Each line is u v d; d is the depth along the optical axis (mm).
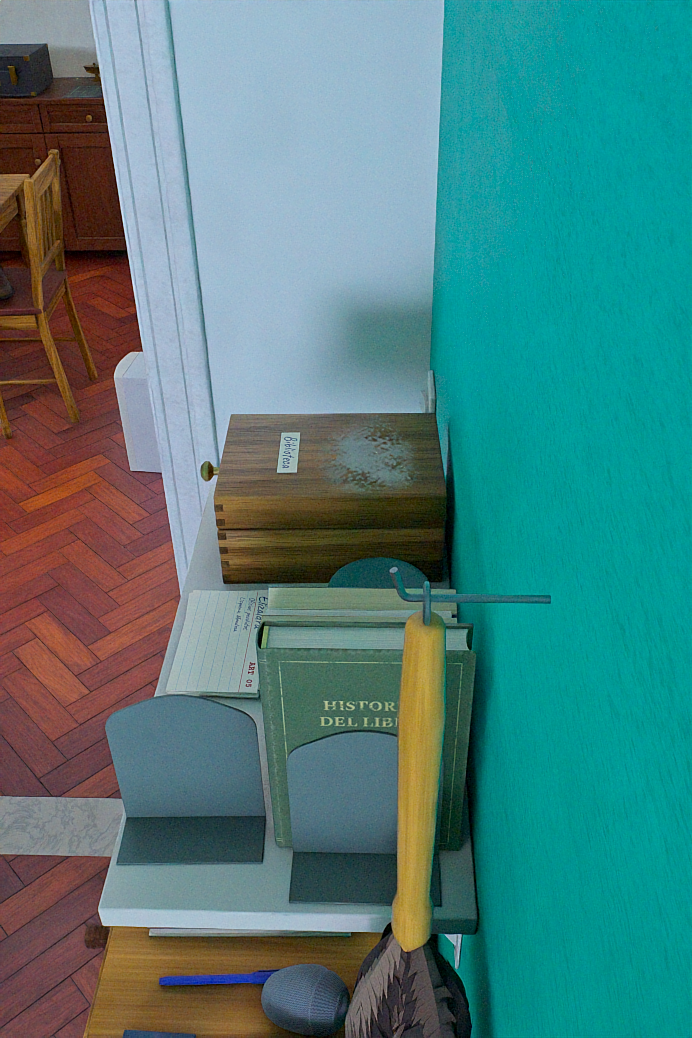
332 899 628
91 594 2731
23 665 2504
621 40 266
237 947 1024
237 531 859
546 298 384
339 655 549
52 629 2614
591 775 296
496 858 534
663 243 224
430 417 943
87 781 2195
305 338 1309
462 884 637
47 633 2602
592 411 299
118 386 3057
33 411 3596
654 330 231
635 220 249
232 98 1130
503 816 505
